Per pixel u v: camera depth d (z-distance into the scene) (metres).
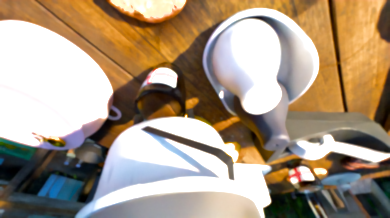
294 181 0.314
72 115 0.146
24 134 0.173
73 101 0.149
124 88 0.202
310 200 0.965
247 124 0.171
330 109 0.222
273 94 0.098
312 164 0.356
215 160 0.070
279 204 3.322
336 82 0.188
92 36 0.154
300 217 2.446
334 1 0.131
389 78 0.184
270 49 0.110
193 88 0.200
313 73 0.137
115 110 0.227
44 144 0.186
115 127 0.266
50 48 0.139
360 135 0.205
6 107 0.143
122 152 0.073
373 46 0.157
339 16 0.138
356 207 0.849
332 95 0.203
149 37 0.153
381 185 2.350
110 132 0.277
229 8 0.134
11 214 1.190
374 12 0.136
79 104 0.153
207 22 0.142
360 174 0.390
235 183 0.052
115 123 0.257
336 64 0.179
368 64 0.171
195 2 0.131
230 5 0.132
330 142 0.209
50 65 0.134
